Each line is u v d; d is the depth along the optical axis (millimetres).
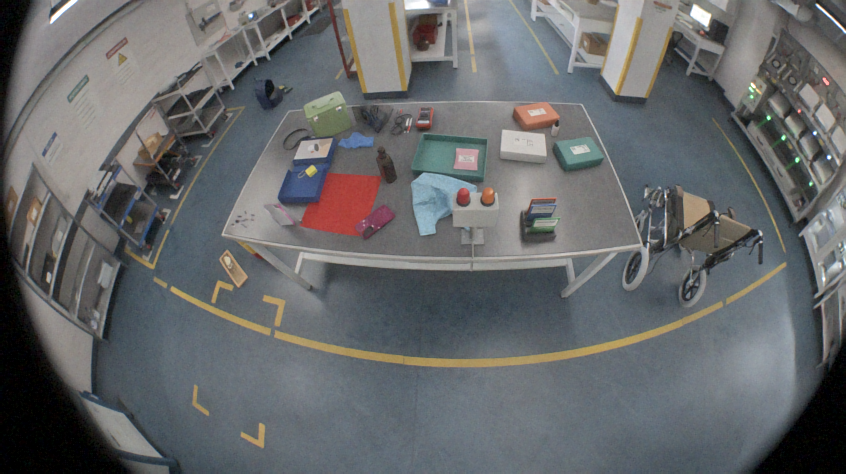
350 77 3480
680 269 1457
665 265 1510
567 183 1076
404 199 1072
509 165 1161
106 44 1233
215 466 478
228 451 643
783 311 747
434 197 1015
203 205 2115
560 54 3702
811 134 982
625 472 554
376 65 2734
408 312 1520
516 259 885
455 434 985
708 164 2104
